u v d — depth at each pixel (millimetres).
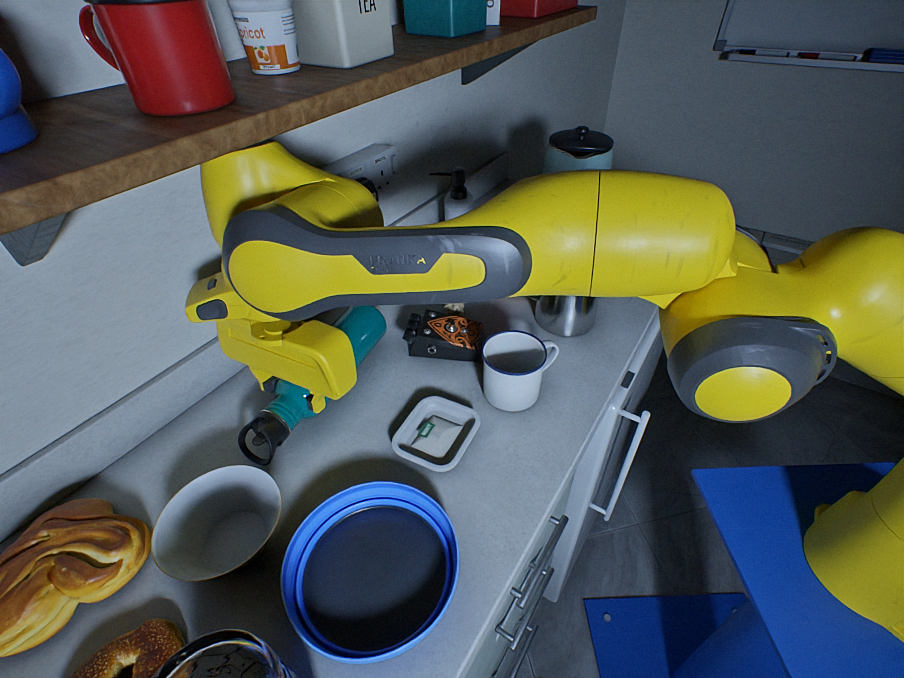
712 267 368
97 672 417
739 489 755
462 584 489
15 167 311
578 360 738
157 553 468
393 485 546
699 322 389
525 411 663
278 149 452
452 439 621
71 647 455
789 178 1633
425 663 437
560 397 681
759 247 445
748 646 829
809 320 365
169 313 620
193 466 605
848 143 1498
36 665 445
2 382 494
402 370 729
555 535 614
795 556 674
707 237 355
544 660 1204
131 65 367
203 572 486
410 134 901
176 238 593
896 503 548
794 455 1649
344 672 433
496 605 475
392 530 531
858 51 1366
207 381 689
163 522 495
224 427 652
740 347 356
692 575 1353
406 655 442
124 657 430
